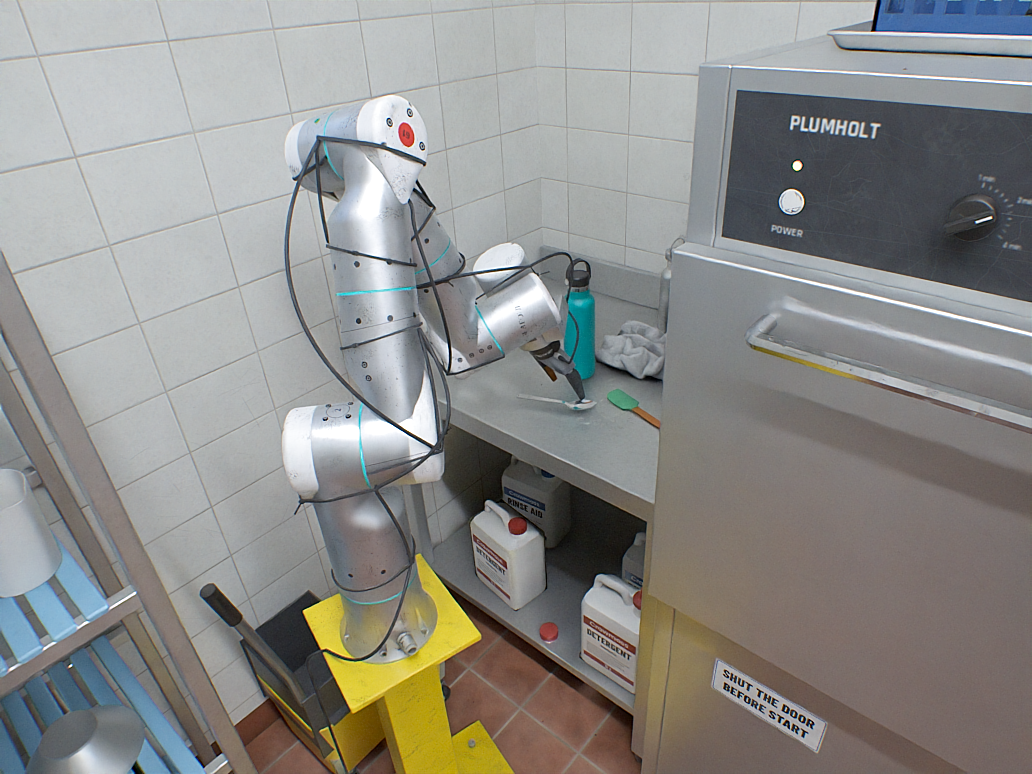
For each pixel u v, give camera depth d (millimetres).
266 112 1266
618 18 1577
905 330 682
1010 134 587
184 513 1400
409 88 1498
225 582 1536
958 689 825
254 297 1370
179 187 1188
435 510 2058
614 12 1577
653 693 1356
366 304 825
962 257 655
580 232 1937
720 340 836
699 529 1005
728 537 973
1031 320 629
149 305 1213
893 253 697
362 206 810
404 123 823
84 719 1092
